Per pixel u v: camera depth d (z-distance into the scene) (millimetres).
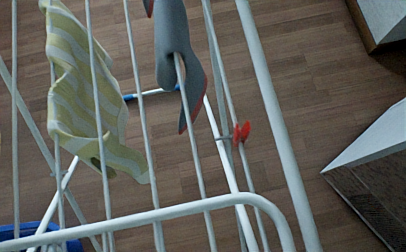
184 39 380
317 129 1236
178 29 367
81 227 292
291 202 1159
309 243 292
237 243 1128
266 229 1137
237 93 1305
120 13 1464
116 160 436
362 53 1323
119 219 292
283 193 1171
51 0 401
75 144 350
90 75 471
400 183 751
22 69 1408
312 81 1299
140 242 1151
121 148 434
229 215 1159
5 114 1345
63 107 360
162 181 1213
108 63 628
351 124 1233
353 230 1116
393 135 755
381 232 1075
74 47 412
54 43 377
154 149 1255
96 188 1222
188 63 399
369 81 1283
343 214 1134
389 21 1157
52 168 777
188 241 1141
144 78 1353
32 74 1396
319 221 1133
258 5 1429
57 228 941
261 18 1407
